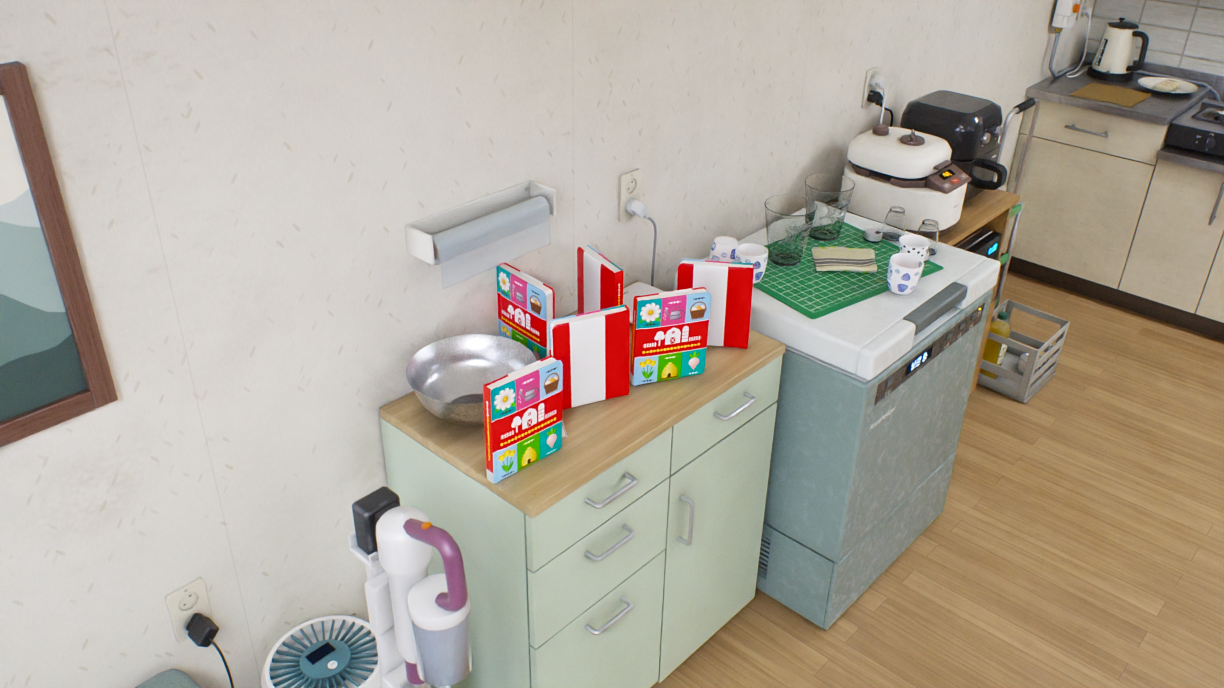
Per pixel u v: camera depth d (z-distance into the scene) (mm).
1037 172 4275
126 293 1587
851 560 2602
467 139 1999
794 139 2931
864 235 2737
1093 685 2550
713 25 2459
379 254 1936
